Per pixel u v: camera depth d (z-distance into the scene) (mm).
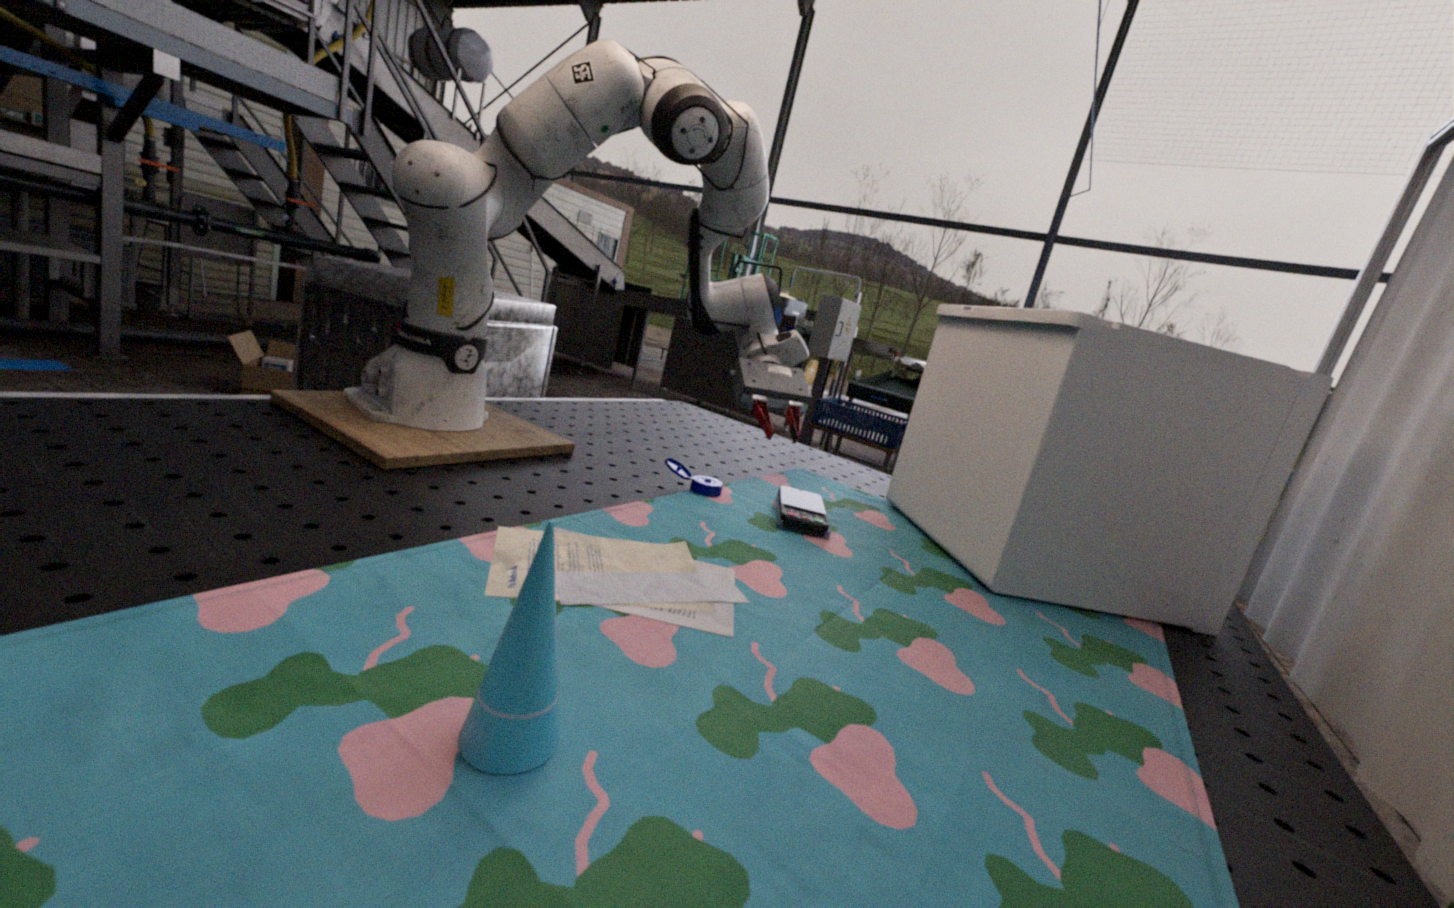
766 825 353
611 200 11086
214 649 387
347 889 269
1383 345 911
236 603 433
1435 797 521
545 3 16261
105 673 353
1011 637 693
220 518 540
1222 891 396
